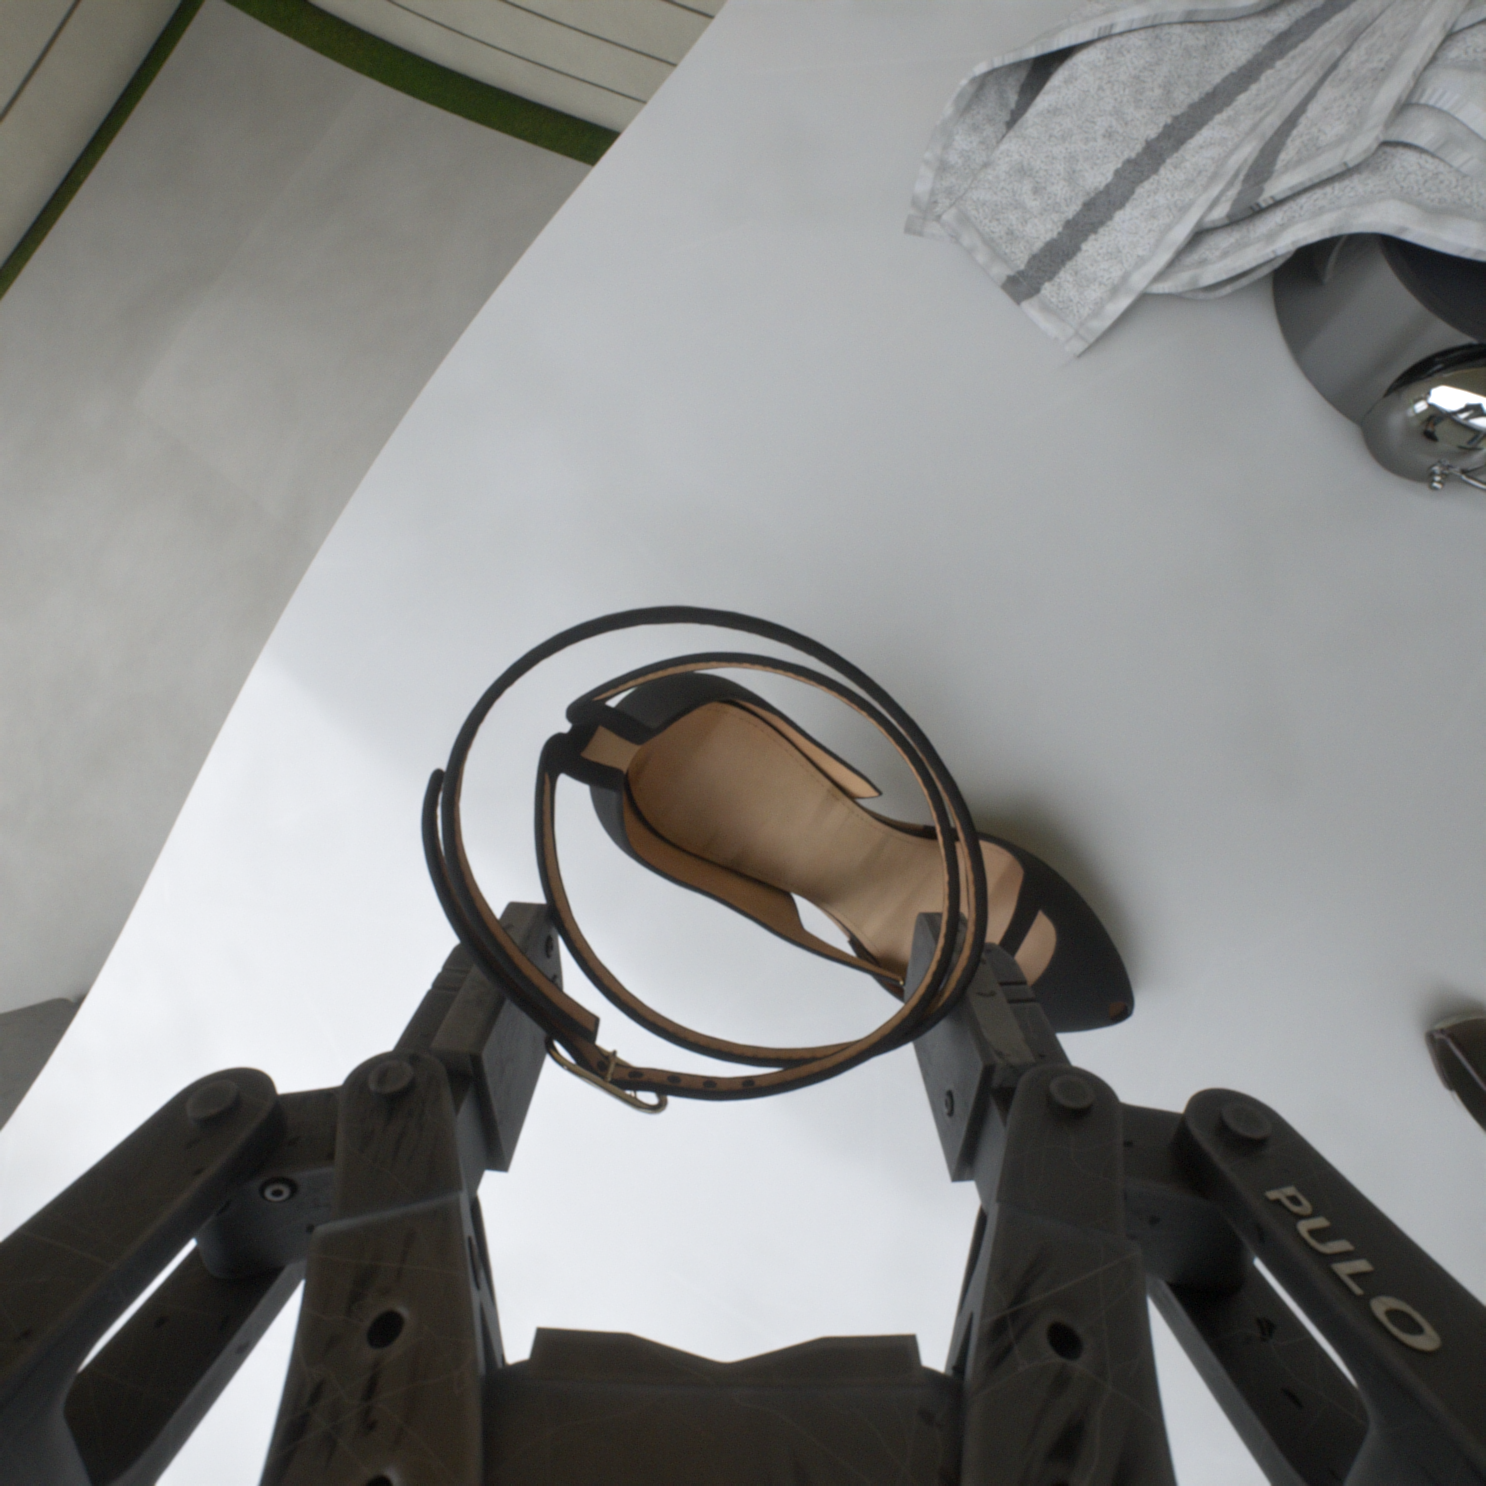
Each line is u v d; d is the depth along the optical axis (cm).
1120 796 27.6
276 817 32.8
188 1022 32.4
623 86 123.6
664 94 34.6
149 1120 6.1
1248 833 26.7
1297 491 27.8
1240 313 29.0
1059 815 27.9
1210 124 27.1
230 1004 32.1
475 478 33.1
